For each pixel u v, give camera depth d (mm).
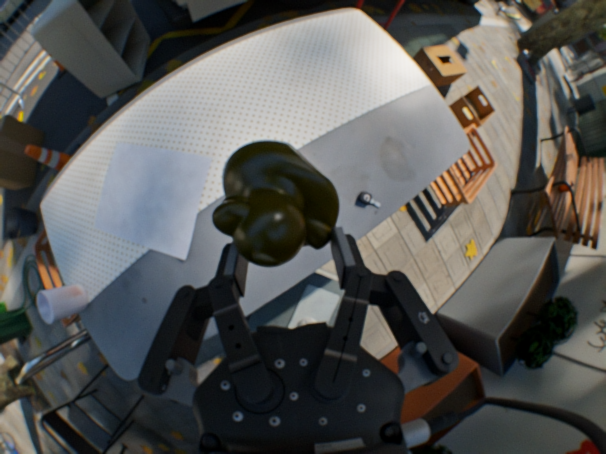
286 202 115
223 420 53
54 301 241
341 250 123
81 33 436
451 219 1310
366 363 71
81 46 509
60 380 822
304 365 72
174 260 398
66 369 857
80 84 994
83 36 462
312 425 53
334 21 472
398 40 1361
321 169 444
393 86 478
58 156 798
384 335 1210
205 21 1161
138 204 389
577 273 762
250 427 52
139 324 377
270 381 60
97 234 370
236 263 117
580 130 1980
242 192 135
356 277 106
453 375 725
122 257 378
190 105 413
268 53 441
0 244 759
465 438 598
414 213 1270
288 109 440
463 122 1304
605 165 841
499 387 733
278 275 423
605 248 574
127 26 775
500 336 775
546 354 490
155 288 388
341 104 456
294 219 113
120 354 361
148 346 376
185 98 412
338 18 475
